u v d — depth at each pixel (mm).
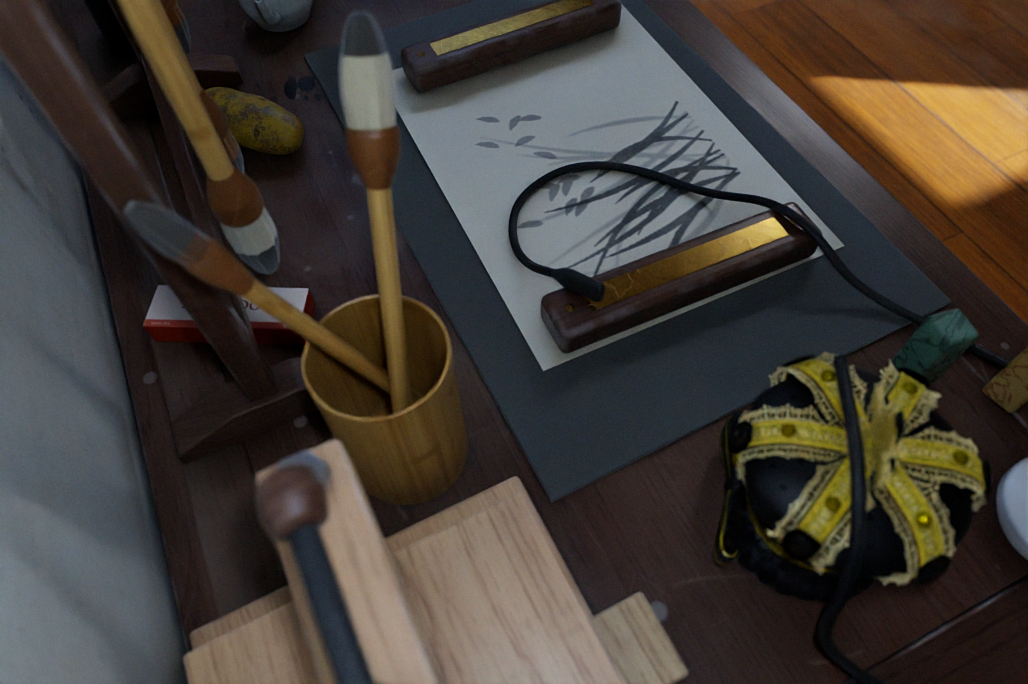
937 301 490
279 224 546
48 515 312
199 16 688
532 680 314
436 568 341
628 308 460
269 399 432
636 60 631
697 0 1946
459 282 509
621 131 585
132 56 659
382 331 392
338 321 368
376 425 332
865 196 546
